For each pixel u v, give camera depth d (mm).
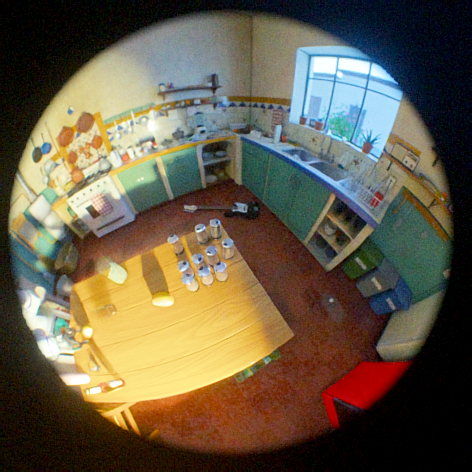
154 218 1992
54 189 1034
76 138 965
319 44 452
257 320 524
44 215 972
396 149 521
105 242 1705
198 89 1432
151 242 1708
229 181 2509
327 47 434
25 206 668
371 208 754
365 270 1078
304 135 1450
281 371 815
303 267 1460
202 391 713
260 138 1709
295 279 1378
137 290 594
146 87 1078
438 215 354
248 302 576
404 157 484
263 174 1748
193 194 2334
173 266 688
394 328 633
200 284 631
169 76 1100
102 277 618
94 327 428
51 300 689
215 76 1258
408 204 642
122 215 1740
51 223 1122
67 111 599
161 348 433
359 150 954
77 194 1117
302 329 1045
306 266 1466
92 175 1350
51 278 1014
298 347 940
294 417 479
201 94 1514
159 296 534
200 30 637
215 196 2277
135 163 1436
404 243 758
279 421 475
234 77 1448
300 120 1418
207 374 378
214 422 502
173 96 1365
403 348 366
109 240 1730
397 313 751
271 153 1419
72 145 982
